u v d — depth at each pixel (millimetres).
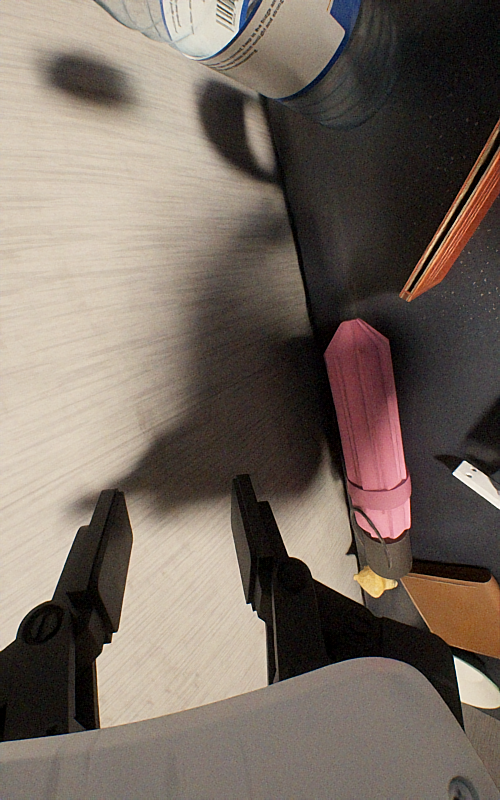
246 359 194
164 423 149
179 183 149
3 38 82
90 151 114
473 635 223
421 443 206
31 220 101
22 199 98
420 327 173
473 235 135
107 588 72
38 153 100
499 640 205
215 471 177
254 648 212
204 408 169
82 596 62
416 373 187
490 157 76
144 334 139
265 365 210
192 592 165
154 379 144
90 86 110
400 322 180
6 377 98
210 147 163
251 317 197
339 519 316
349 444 199
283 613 64
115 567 81
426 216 145
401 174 144
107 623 72
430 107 122
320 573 288
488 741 531
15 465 101
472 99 110
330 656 69
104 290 124
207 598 174
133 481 137
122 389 132
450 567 229
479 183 74
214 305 172
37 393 106
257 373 203
